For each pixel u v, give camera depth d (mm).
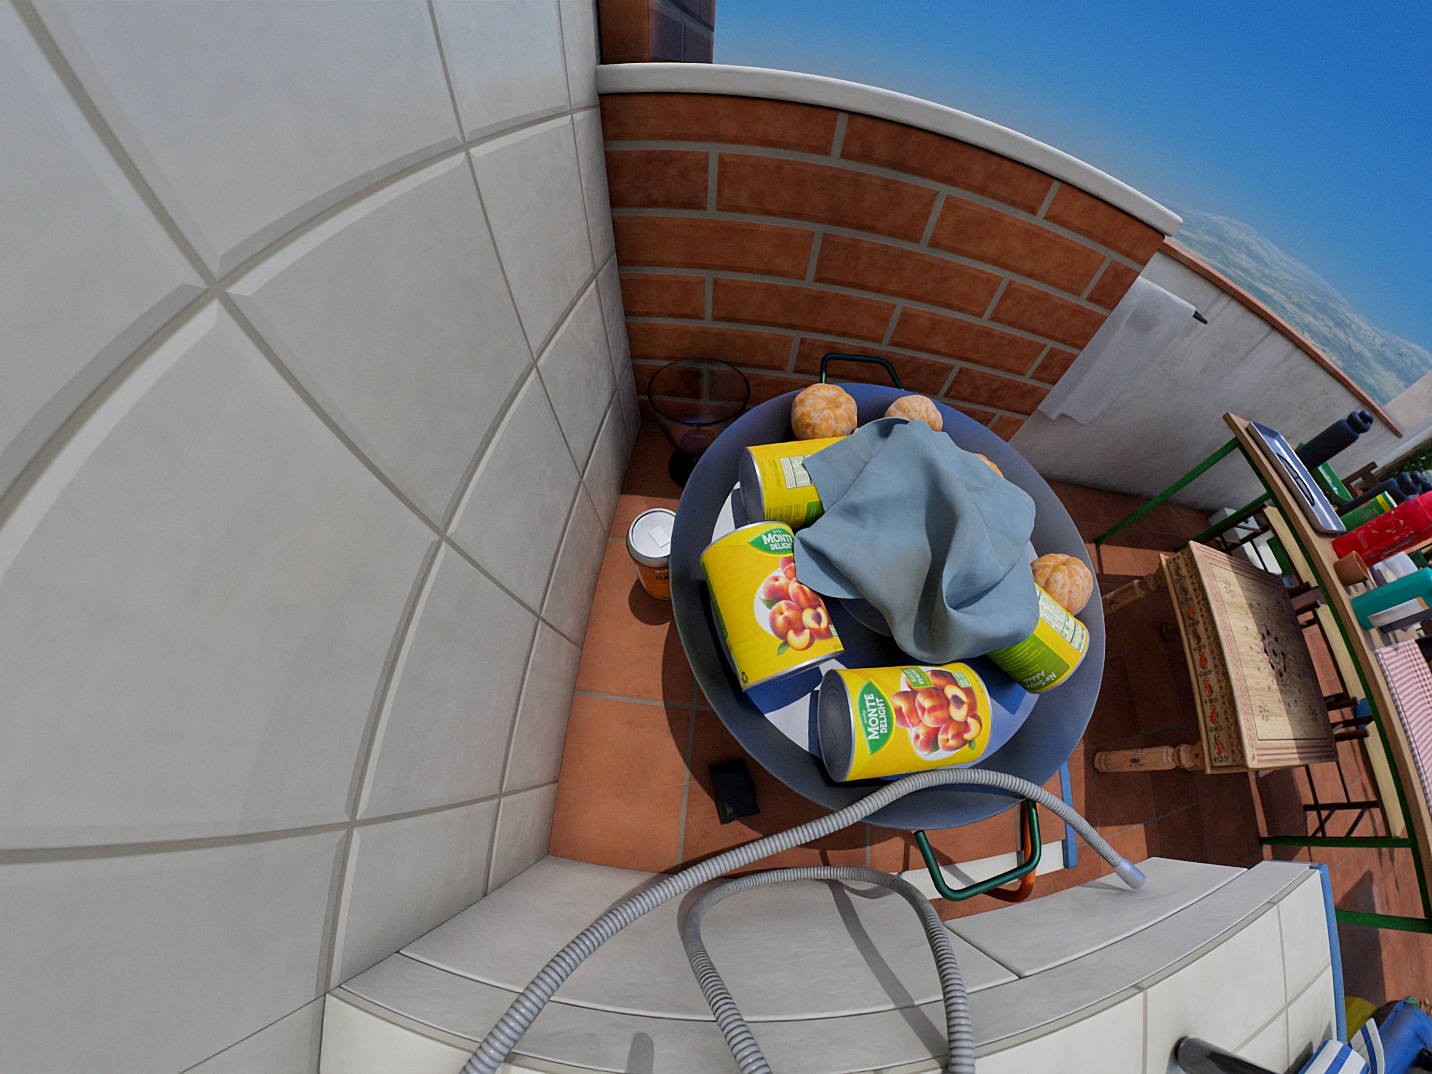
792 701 281
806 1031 107
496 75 129
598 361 389
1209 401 987
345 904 90
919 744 208
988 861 329
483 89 125
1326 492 611
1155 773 865
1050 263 333
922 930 196
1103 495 1507
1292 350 705
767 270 393
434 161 118
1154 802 814
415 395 150
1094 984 99
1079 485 1519
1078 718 251
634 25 208
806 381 529
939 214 316
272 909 60
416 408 152
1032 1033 82
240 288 61
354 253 98
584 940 122
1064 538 351
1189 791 820
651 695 405
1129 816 799
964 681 230
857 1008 122
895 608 244
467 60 107
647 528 387
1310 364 713
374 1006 70
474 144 137
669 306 438
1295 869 105
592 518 433
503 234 186
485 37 109
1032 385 484
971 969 140
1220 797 794
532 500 286
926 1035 96
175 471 53
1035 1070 70
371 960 91
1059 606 265
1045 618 254
